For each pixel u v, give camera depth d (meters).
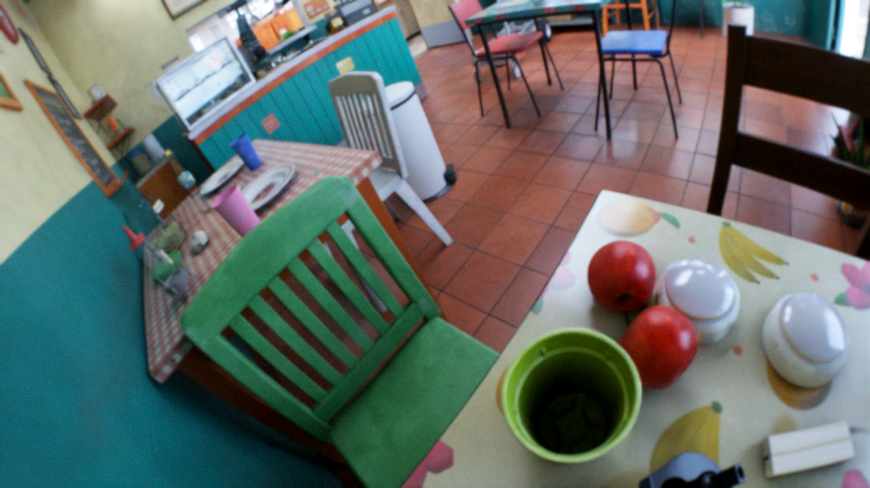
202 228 0.946
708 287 0.256
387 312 1.478
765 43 0.361
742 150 0.497
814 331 0.182
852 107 0.285
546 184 1.685
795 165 0.419
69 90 1.628
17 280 0.315
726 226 0.326
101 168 1.319
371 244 0.694
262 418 0.791
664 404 0.242
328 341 0.672
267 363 1.515
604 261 0.298
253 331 0.575
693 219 0.353
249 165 1.108
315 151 0.979
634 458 0.224
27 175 0.511
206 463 0.492
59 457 0.211
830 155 1.047
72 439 0.249
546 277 1.304
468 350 0.721
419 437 0.620
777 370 0.206
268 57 2.692
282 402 0.616
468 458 0.277
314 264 1.934
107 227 0.926
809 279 0.237
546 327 0.340
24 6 1.251
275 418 0.821
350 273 1.755
